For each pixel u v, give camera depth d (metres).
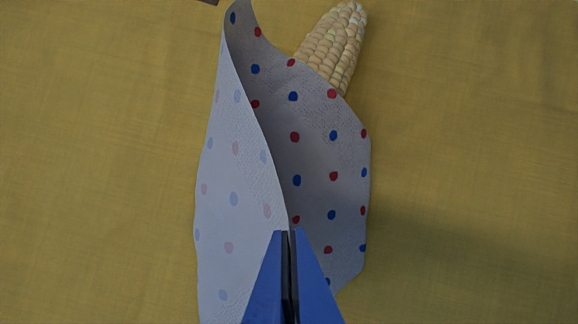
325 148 0.210
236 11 0.208
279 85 0.214
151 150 0.254
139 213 0.250
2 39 0.268
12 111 0.262
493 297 0.235
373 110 0.251
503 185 0.242
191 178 0.251
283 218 0.144
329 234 0.225
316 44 0.220
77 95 0.261
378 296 0.238
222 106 0.178
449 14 0.257
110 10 0.267
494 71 0.251
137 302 0.243
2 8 0.271
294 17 0.261
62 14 0.268
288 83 0.212
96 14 0.267
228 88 0.172
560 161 0.243
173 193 0.250
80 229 0.250
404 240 0.241
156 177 0.252
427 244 0.240
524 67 0.250
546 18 0.254
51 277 0.247
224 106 0.176
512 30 0.254
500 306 0.234
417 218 0.242
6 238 0.252
